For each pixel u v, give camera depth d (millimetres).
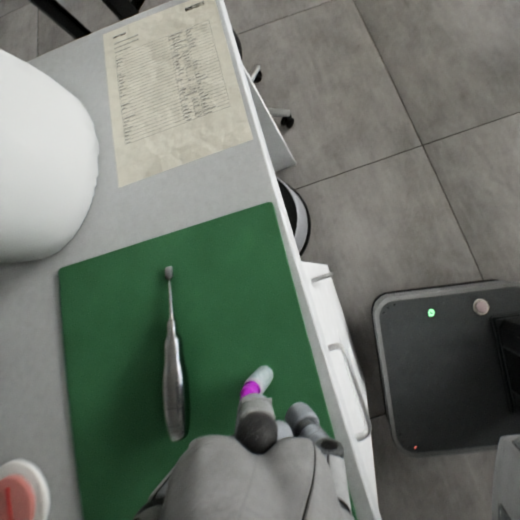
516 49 1395
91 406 358
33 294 406
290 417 249
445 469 1026
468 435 839
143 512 131
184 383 335
